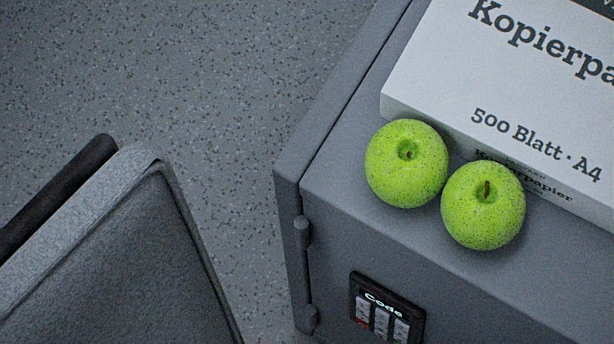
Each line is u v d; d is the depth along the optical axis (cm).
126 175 85.0
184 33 190.6
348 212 123.9
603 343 118.1
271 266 176.9
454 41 124.2
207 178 182.0
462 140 122.1
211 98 186.5
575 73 122.6
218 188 181.4
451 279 123.1
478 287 120.9
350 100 128.3
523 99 121.7
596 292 119.9
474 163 118.5
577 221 122.6
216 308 107.7
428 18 125.3
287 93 186.4
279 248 177.8
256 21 190.9
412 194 118.6
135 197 86.1
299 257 144.9
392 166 118.3
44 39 191.1
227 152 183.3
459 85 122.5
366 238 127.6
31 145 184.8
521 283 120.5
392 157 118.5
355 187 124.7
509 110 121.4
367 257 132.3
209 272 103.0
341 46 188.9
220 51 189.3
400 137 119.1
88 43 190.6
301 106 185.6
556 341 121.9
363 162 125.6
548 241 122.0
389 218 123.4
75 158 87.9
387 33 130.8
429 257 121.9
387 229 123.0
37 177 182.9
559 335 119.4
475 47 123.9
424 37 124.5
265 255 177.5
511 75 122.7
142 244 89.6
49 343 86.2
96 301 88.3
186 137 184.4
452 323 134.8
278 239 178.3
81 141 184.8
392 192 118.9
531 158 119.5
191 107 186.1
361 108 127.7
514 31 124.4
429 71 123.2
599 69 122.6
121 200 85.1
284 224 137.9
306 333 172.4
